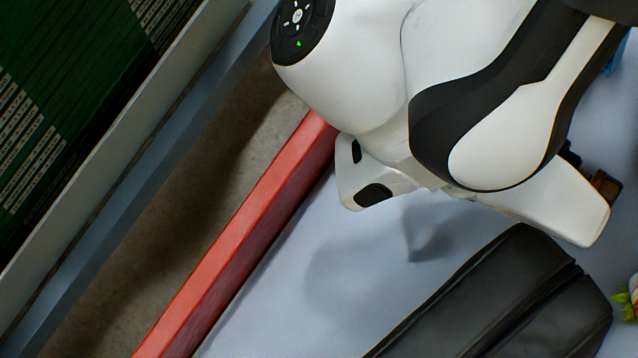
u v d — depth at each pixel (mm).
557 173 1109
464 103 946
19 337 2116
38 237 2021
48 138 1939
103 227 2143
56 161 2004
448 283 1215
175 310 1321
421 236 1409
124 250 2394
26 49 1730
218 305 1387
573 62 924
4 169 1869
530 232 1216
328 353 1390
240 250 1338
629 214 1396
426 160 985
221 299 1383
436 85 966
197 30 2088
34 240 2015
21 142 1866
